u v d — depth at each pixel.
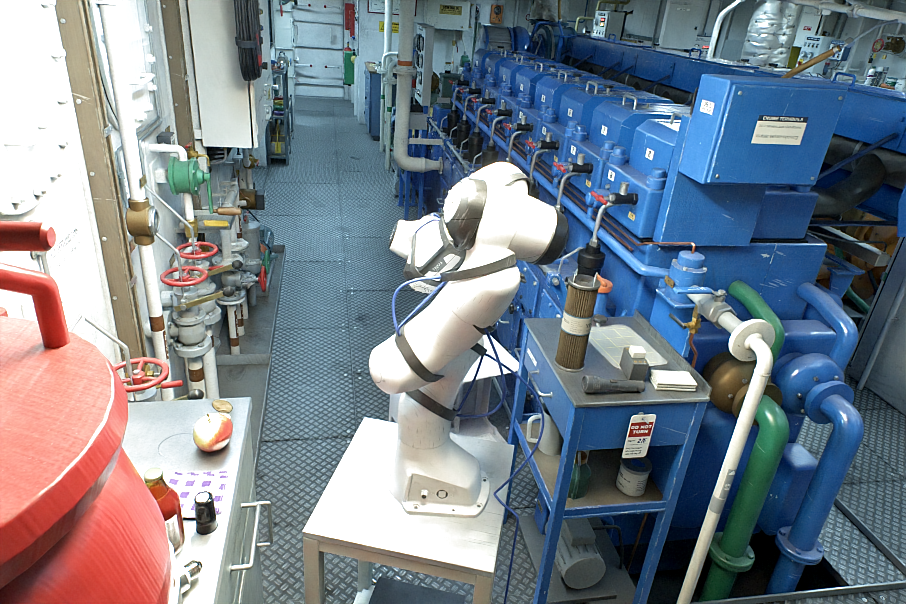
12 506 0.400
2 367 0.530
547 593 1.894
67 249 1.440
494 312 1.030
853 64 7.110
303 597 1.998
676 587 2.875
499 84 3.885
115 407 0.503
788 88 1.661
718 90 1.679
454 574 1.199
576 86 2.971
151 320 1.863
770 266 2.148
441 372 1.185
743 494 1.971
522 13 10.611
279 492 2.394
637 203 2.025
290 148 7.043
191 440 1.316
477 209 0.977
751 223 2.008
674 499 1.810
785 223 2.097
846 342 2.017
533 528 2.264
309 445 2.649
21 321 0.601
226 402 1.378
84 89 1.455
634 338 1.912
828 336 2.155
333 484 1.347
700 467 2.173
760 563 3.030
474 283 1.002
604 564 1.992
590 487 1.878
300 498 2.375
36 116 1.241
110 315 1.697
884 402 3.321
